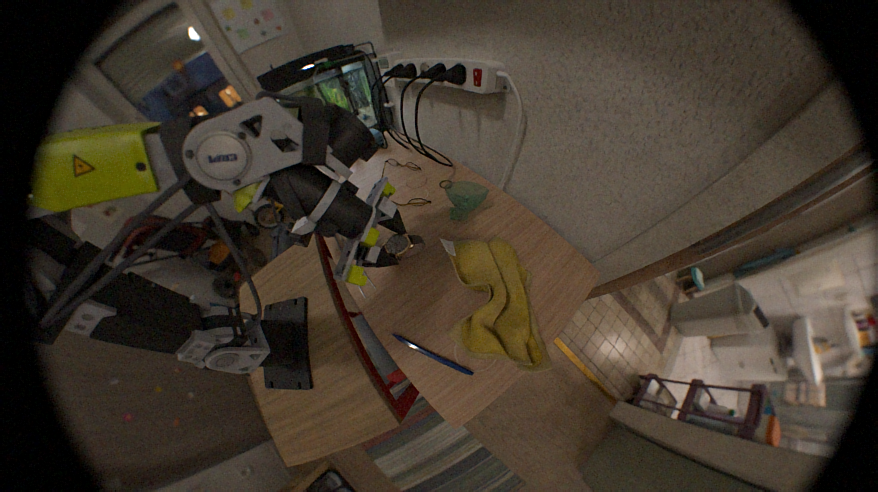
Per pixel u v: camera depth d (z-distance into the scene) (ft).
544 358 0.677
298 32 1.405
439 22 0.494
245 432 1.375
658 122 0.297
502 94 0.692
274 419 0.527
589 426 2.052
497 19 0.364
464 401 0.657
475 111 0.905
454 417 0.622
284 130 0.235
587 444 1.874
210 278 2.643
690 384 1.188
